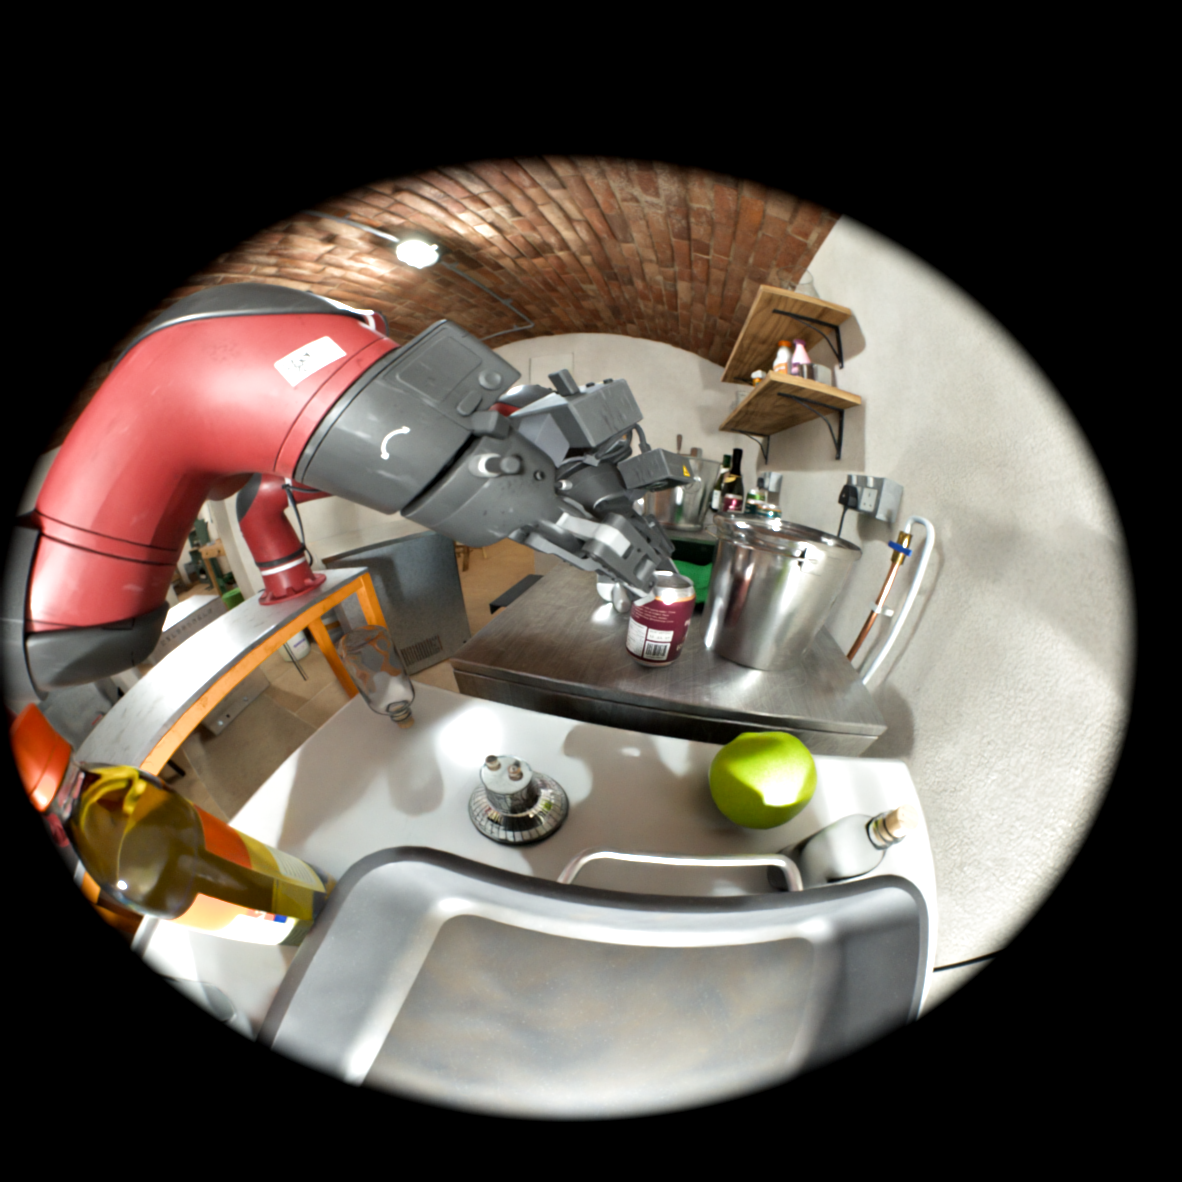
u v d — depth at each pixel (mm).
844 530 510
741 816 135
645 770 202
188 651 376
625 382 122
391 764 198
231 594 1951
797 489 761
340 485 94
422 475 101
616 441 238
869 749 338
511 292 763
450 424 91
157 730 191
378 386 65
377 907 78
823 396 362
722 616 352
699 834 154
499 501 127
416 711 250
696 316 767
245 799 716
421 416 82
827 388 329
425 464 97
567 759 213
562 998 60
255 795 145
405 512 132
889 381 198
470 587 2578
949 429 130
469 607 2232
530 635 418
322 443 71
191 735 895
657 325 1030
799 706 286
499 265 478
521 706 384
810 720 269
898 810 64
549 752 218
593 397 120
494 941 92
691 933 90
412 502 131
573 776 199
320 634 905
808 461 652
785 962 58
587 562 184
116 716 165
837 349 282
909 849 94
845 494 406
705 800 176
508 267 504
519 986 66
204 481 53
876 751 319
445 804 174
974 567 167
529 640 406
